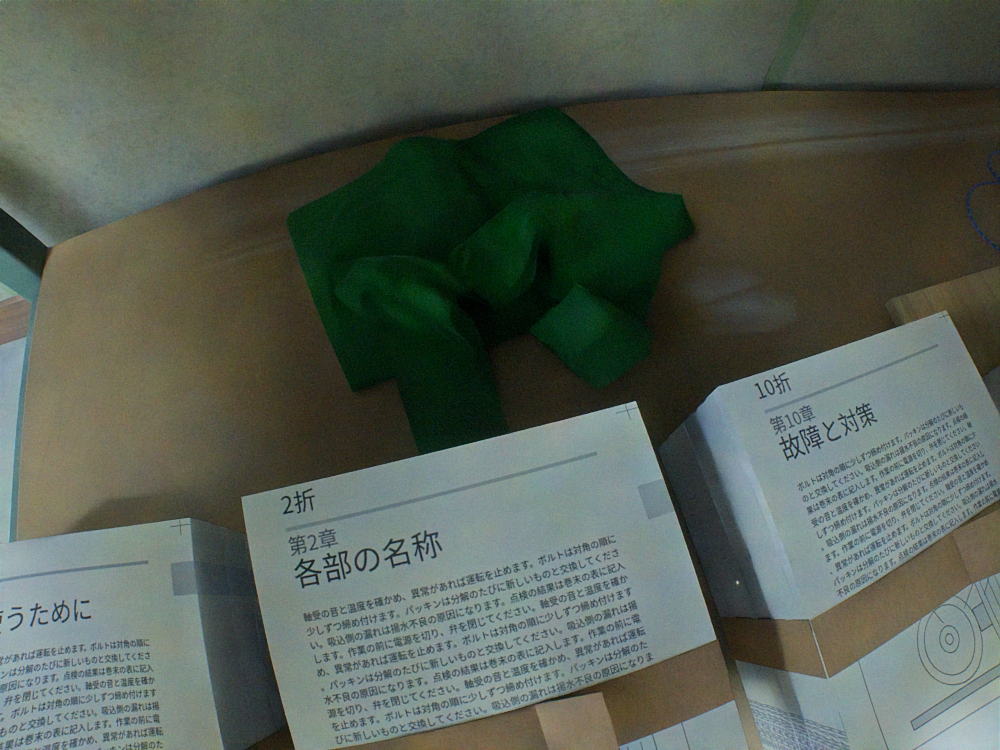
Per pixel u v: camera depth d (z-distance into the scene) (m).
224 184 0.442
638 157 0.455
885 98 0.516
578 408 0.371
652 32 0.456
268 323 0.391
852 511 0.236
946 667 0.208
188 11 0.318
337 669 0.209
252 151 0.469
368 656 0.212
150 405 0.366
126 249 0.418
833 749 0.206
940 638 0.213
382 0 0.368
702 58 0.496
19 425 0.381
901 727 0.196
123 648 0.210
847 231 0.435
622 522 0.242
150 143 0.413
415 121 0.499
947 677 0.206
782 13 0.448
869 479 0.243
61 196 0.419
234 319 0.392
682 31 0.459
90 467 0.346
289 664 0.207
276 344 0.385
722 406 0.257
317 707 0.201
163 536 0.234
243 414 0.365
